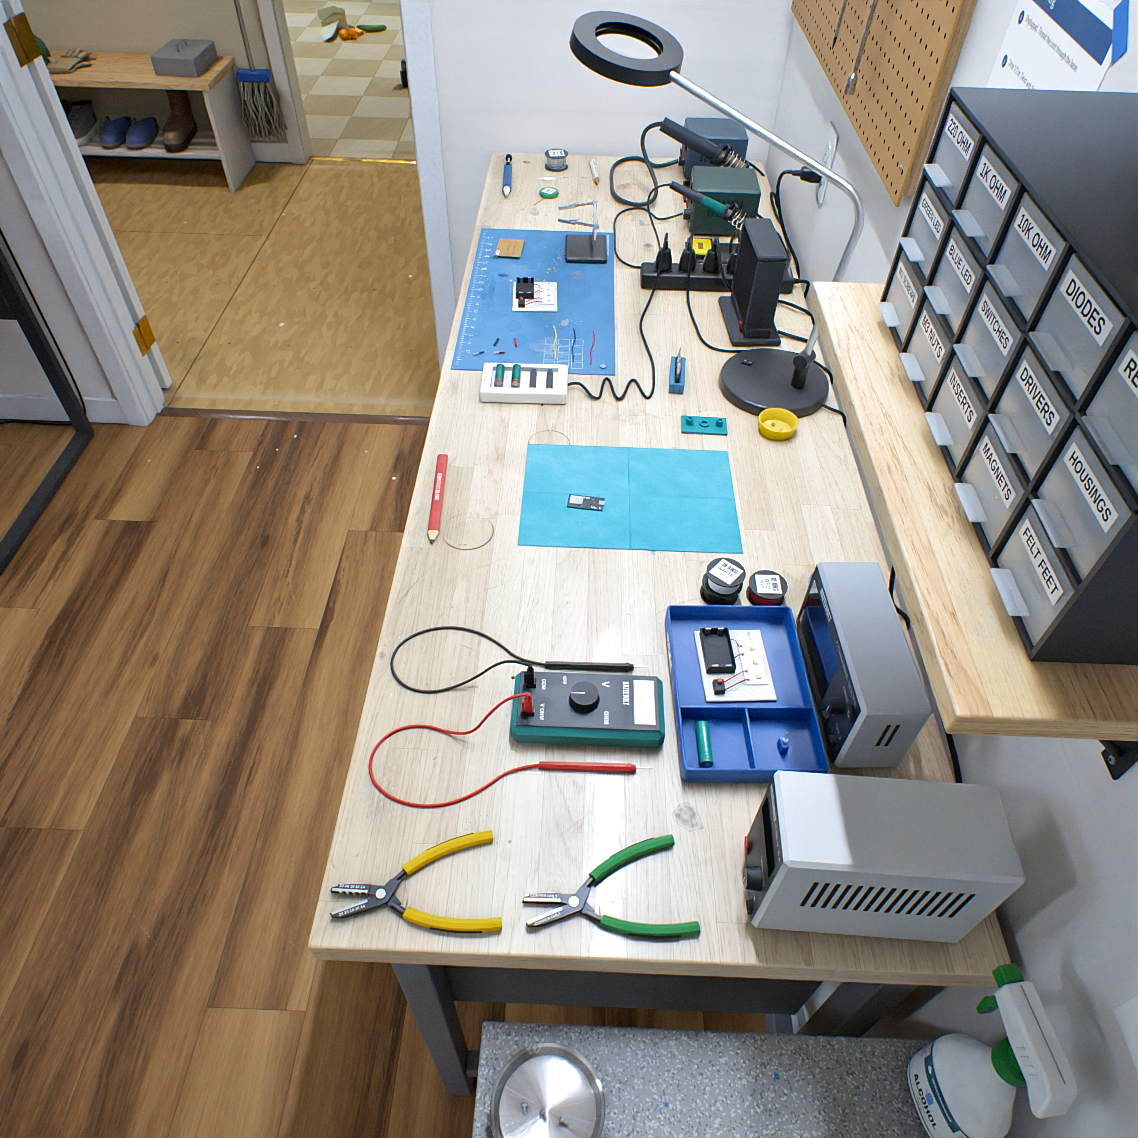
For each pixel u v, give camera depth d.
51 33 3.583
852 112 1.270
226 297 3.118
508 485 1.161
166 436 2.561
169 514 2.331
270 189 3.752
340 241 3.433
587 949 0.745
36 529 2.281
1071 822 0.692
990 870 0.648
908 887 0.664
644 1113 0.764
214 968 1.530
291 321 3.015
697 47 1.785
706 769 0.838
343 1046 1.449
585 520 1.115
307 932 1.577
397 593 1.024
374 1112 1.384
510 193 1.796
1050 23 0.768
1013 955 0.772
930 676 0.472
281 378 2.778
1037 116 0.554
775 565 1.068
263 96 3.653
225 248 3.374
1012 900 0.777
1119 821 0.632
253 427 2.599
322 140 4.140
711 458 1.208
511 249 1.609
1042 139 0.527
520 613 1.006
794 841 0.661
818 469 1.198
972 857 0.655
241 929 1.578
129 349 2.461
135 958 1.539
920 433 0.598
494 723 0.902
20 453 2.494
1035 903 0.740
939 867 0.649
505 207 1.749
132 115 3.821
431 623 0.993
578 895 0.769
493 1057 0.792
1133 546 0.392
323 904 0.768
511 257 1.600
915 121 1.023
